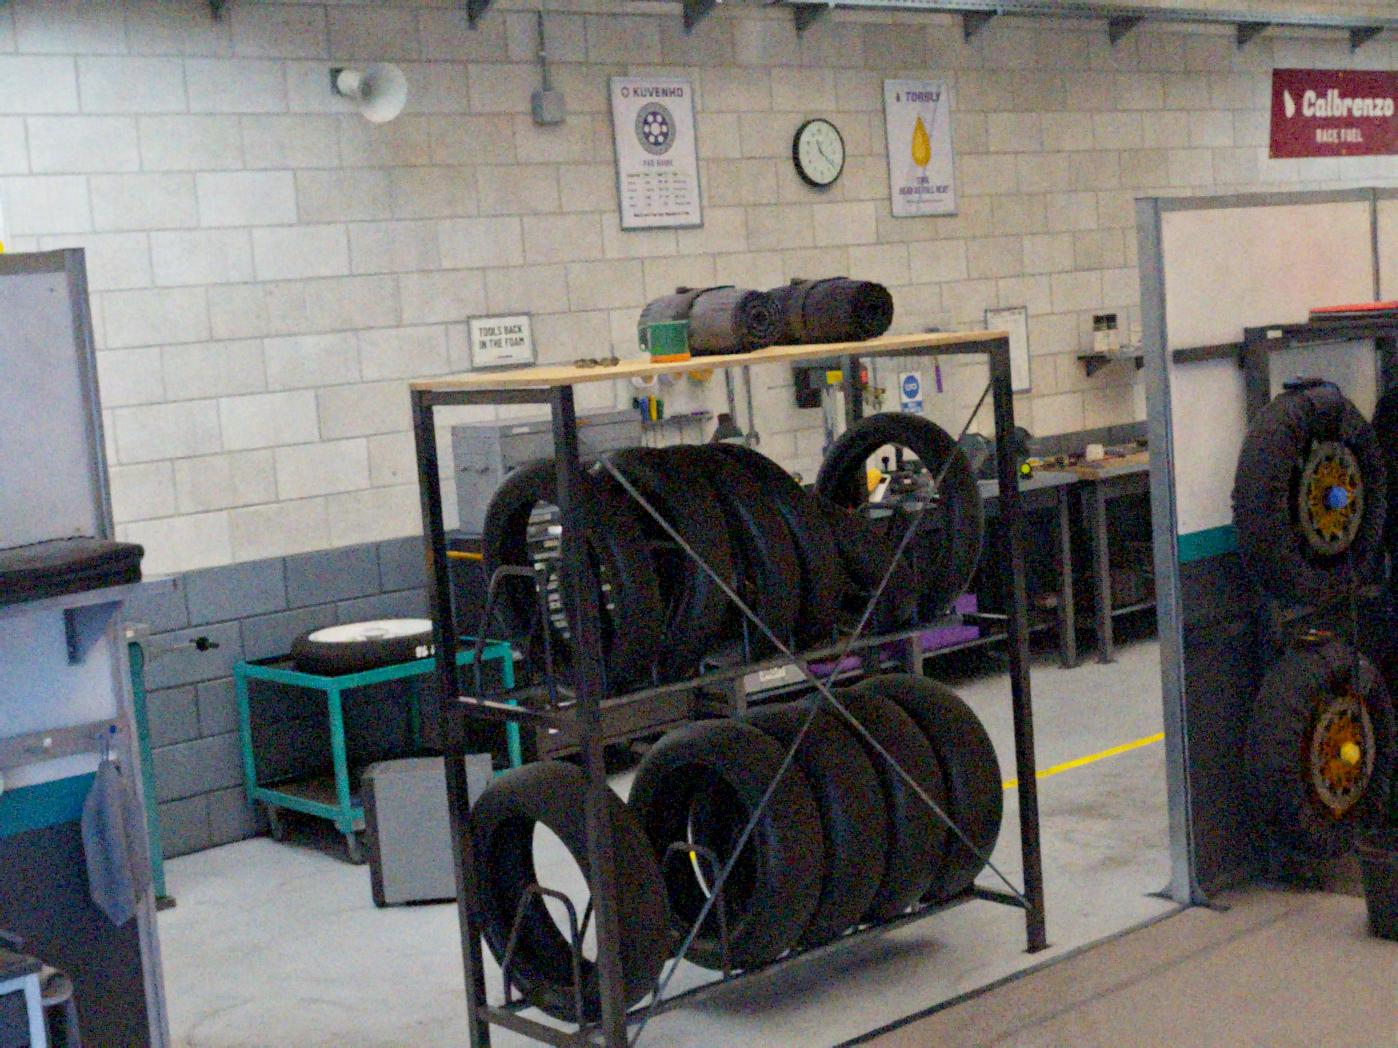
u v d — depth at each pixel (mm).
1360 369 6427
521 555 5234
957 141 9906
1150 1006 5164
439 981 5791
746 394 9058
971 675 9602
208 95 7389
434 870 6532
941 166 9830
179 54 7314
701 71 8865
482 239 8165
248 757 7504
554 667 4803
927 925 5949
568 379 4554
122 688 3822
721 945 5173
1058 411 10445
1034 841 5614
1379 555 6528
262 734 7606
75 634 3740
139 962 3859
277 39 7559
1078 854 6547
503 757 8114
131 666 6645
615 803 4870
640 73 8650
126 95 7191
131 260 7220
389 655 7189
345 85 7605
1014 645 5561
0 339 3652
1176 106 10988
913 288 9742
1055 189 10378
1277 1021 4997
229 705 7516
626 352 8621
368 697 7892
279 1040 5413
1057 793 7326
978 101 9992
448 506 8100
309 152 7658
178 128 7320
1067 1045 4949
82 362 3748
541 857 7012
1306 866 6230
